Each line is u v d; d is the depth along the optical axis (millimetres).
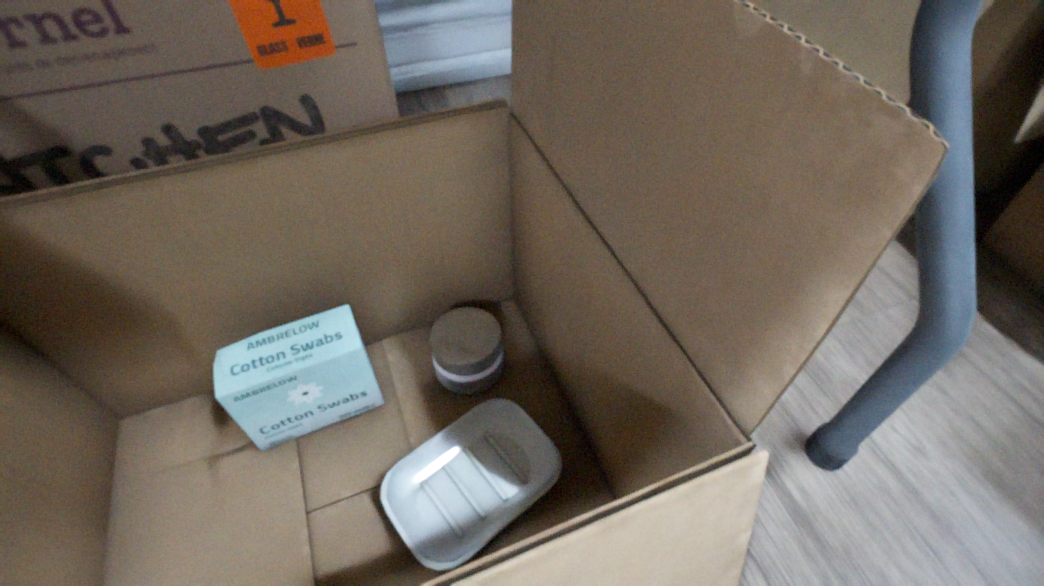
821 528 401
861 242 145
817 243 158
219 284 395
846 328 522
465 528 386
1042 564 387
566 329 406
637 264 264
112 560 379
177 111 401
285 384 388
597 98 258
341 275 431
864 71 516
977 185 629
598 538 192
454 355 434
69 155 397
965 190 281
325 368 394
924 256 300
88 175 411
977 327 523
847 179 144
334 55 414
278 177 352
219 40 379
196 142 422
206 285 391
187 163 329
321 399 419
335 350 392
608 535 194
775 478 426
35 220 315
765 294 185
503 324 514
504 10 790
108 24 351
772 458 437
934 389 479
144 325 395
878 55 505
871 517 407
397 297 474
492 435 432
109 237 338
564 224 342
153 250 356
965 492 419
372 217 402
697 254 216
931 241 294
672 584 236
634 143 238
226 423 447
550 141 326
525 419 427
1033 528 402
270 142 443
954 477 427
